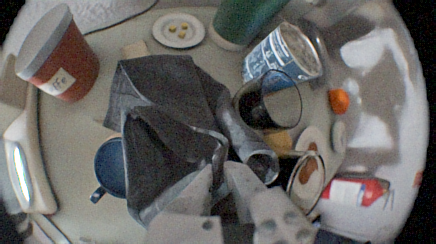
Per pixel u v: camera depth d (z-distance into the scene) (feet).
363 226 0.785
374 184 0.713
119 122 0.530
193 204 0.210
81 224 0.381
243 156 0.330
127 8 0.575
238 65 0.778
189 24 0.697
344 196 1.152
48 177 0.349
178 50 0.677
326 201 1.907
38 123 0.358
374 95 0.846
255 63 0.618
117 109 0.527
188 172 0.422
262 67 0.586
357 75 1.049
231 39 0.666
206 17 0.768
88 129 0.494
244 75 0.730
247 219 0.180
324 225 1.828
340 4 0.609
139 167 0.340
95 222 0.422
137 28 0.619
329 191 1.458
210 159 0.412
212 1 0.774
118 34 0.580
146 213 0.316
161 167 0.424
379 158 0.821
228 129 0.418
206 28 0.752
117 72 0.489
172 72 0.538
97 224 0.423
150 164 0.377
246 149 0.326
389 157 0.615
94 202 0.313
